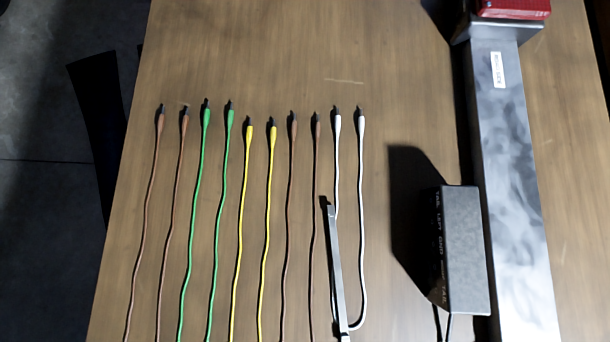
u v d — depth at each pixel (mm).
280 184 381
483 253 313
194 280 351
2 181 1216
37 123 1278
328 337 340
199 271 353
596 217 382
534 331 325
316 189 381
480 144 376
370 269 359
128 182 376
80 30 1390
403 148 397
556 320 328
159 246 359
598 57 520
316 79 417
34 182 1218
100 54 1356
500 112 386
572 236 375
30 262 1146
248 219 369
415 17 446
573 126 411
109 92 1314
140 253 353
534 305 331
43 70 1337
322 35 434
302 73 419
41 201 1201
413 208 378
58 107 1297
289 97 410
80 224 1184
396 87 418
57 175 1227
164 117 392
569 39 444
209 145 390
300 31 435
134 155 385
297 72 419
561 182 392
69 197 1208
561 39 444
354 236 368
